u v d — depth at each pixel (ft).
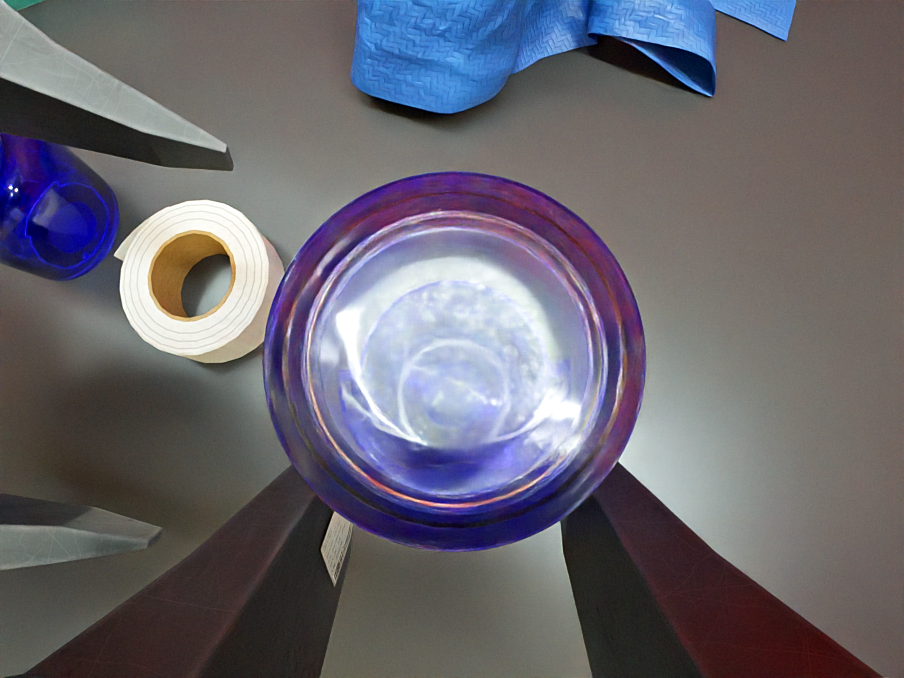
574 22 0.920
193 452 0.825
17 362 0.841
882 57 0.941
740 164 0.899
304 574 0.241
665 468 0.827
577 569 0.276
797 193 0.894
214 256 0.869
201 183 0.886
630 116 0.909
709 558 0.203
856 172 0.902
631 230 0.880
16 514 0.311
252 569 0.205
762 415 0.839
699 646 0.165
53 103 0.314
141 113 0.324
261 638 0.201
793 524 0.815
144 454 0.823
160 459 0.822
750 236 0.881
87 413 0.831
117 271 0.864
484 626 0.792
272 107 0.906
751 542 0.811
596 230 0.879
